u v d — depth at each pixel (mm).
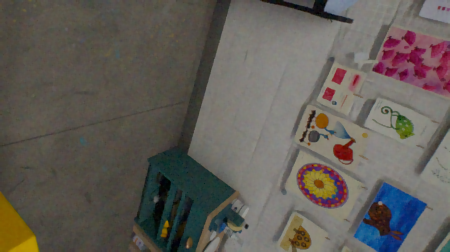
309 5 1378
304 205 1488
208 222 1484
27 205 1212
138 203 1955
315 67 1388
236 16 1651
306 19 1393
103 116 1368
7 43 900
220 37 1738
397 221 1191
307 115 1404
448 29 1033
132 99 1486
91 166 1437
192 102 1938
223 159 1809
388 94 1196
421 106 1123
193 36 1693
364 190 1287
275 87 1537
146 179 1912
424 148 1130
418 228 1163
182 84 1804
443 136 1086
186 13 1557
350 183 1303
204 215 1514
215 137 1835
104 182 1571
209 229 1494
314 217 1456
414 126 1125
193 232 1582
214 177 1821
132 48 1344
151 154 1840
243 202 1734
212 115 1835
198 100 1900
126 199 1815
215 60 1778
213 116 1830
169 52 1575
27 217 1237
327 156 1361
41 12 946
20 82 983
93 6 1093
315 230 1430
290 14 1444
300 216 1473
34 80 1021
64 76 1113
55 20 996
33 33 953
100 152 1450
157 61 1525
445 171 1068
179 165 1843
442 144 1062
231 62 1703
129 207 1883
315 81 1394
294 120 1481
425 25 1092
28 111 1049
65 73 1111
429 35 1068
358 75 1243
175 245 1867
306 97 1429
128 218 1929
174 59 1636
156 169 1841
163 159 1858
